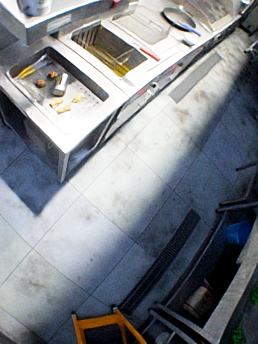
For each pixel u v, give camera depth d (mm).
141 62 1203
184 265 1804
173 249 1826
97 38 1184
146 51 944
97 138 1474
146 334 1331
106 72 1017
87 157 1761
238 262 1299
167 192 1926
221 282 1667
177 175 2006
